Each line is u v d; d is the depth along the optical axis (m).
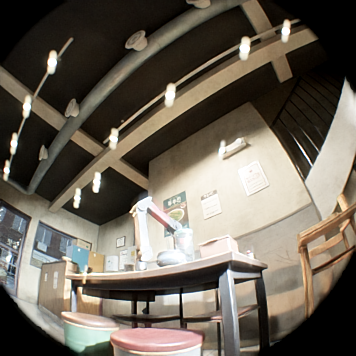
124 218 4.389
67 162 2.999
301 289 0.854
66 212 4.286
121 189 3.678
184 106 2.068
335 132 1.221
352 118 1.071
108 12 1.285
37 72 1.656
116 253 3.908
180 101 2.015
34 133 2.412
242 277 0.575
